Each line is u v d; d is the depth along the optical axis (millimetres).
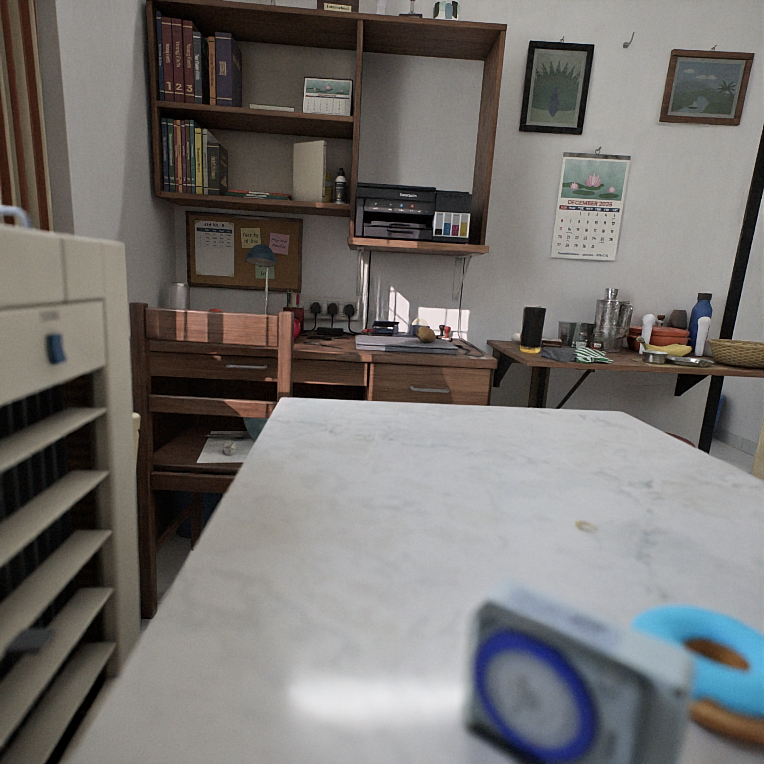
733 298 2148
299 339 1809
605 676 256
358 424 910
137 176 1687
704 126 2016
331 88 1808
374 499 606
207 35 1875
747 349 1688
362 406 1039
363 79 1944
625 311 1911
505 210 2055
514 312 2139
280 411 966
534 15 1919
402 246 1693
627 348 2119
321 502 590
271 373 1587
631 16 1931
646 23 1937
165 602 402
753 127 2023
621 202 2052
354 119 1749
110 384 653
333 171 1998
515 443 854
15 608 525
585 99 1967
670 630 358
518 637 279
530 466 749
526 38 1933
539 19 1922
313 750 286
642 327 1936
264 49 1907
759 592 466
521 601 299
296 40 1865
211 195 1787
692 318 2098
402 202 1678
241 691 322
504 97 1971
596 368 1634
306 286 2092
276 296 2096
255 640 366
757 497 686
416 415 994
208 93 1807
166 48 1705
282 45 1906
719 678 310
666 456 834
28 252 475
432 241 1724
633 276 2124
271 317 1291
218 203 1860
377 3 1827
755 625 419
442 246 1697
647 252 2106
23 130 1170
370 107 1964
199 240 2029
